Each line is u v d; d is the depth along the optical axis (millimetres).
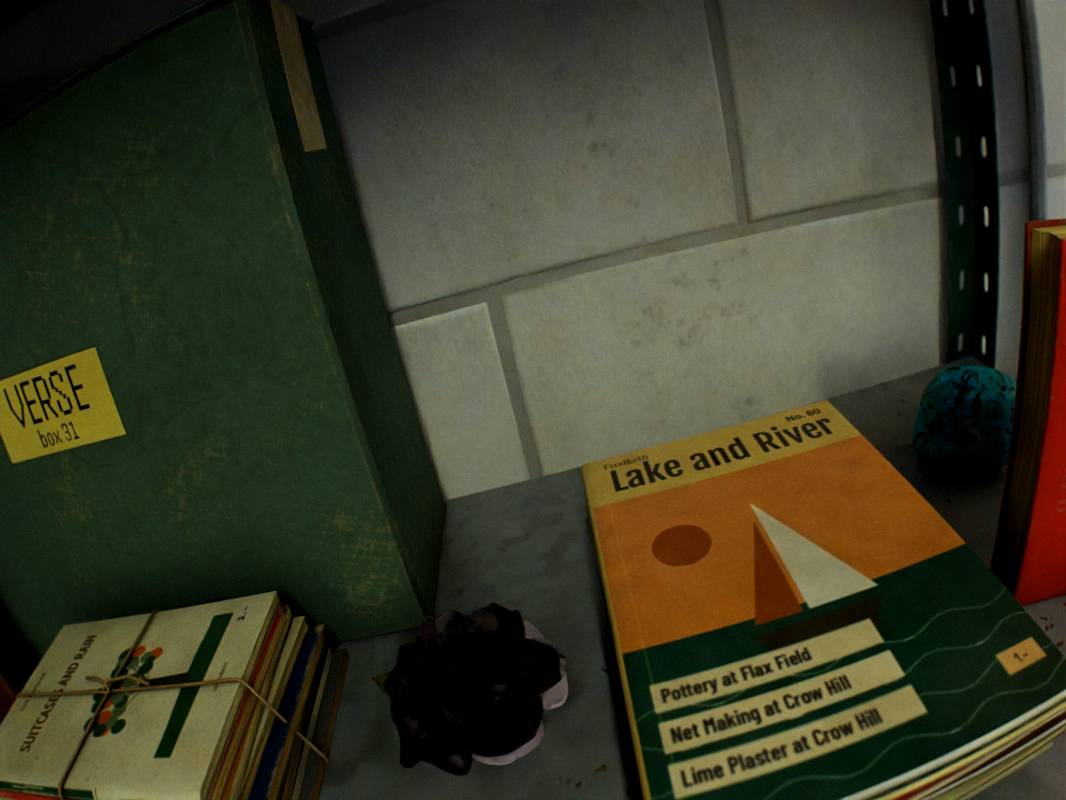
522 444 565
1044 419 257
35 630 391
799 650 253
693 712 240
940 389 398
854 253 523
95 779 233
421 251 494
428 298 508
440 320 516
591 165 480
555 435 562
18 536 358
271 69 295
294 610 394
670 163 484
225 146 287
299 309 322
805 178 495
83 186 283
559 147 473
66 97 263
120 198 289
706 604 293
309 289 319
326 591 390
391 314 513
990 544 336
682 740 230
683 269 517
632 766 283
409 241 490
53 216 286
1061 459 249
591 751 297
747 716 231
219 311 318
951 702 203
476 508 529
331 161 386
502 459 567
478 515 519
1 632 438
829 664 241
